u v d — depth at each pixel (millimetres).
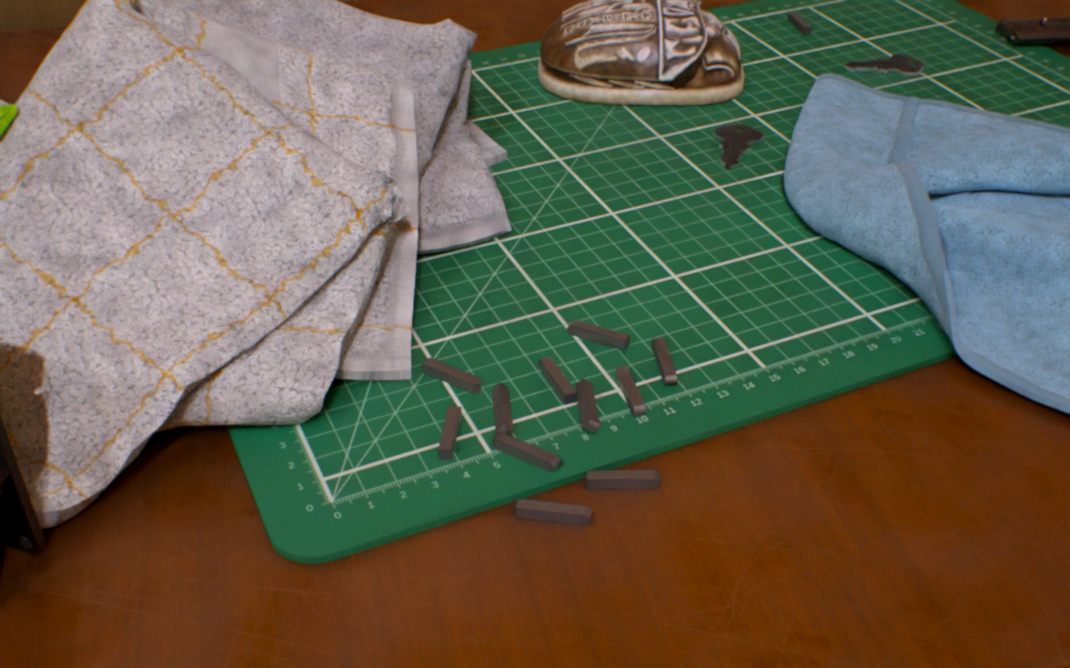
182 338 359
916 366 403
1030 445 373
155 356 355
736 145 521
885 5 658
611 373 397
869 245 436
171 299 367
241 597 323
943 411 386
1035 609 321
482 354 405
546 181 500
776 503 352
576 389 385
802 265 449
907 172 446
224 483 359
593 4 564
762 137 527
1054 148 450
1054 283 418
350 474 358
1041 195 457
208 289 372
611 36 547
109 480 344
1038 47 612
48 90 387
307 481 355
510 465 361
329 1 496
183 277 372
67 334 357
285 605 321
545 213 479
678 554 336
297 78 435
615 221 474
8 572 330
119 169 379
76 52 391
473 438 371
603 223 473
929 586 327
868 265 449
